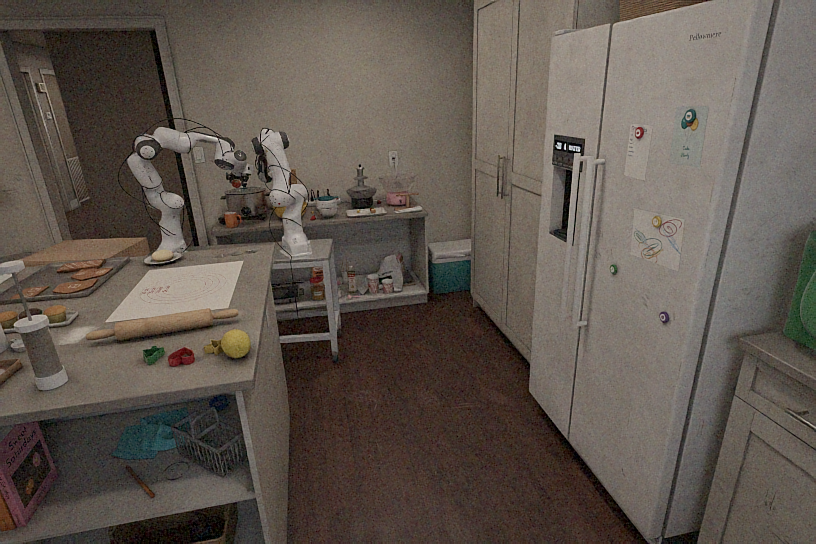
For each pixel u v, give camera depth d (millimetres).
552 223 2043
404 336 3270
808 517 1190
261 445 1457
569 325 1971
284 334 3358
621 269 1593
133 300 1683
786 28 1074
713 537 1496
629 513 1703
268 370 1830
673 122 1299
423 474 2085
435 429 2360
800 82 1130
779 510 1268
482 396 2598
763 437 1282
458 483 2030
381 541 1782
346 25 3433
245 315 1535
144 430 1595
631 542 1739
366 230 3969
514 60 2477
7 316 1480
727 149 1152
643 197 1449
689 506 1602
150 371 1237
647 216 1440
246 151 3582
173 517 1722
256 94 3463
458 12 3563
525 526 1819
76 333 1458
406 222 4020
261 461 1423
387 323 3464
